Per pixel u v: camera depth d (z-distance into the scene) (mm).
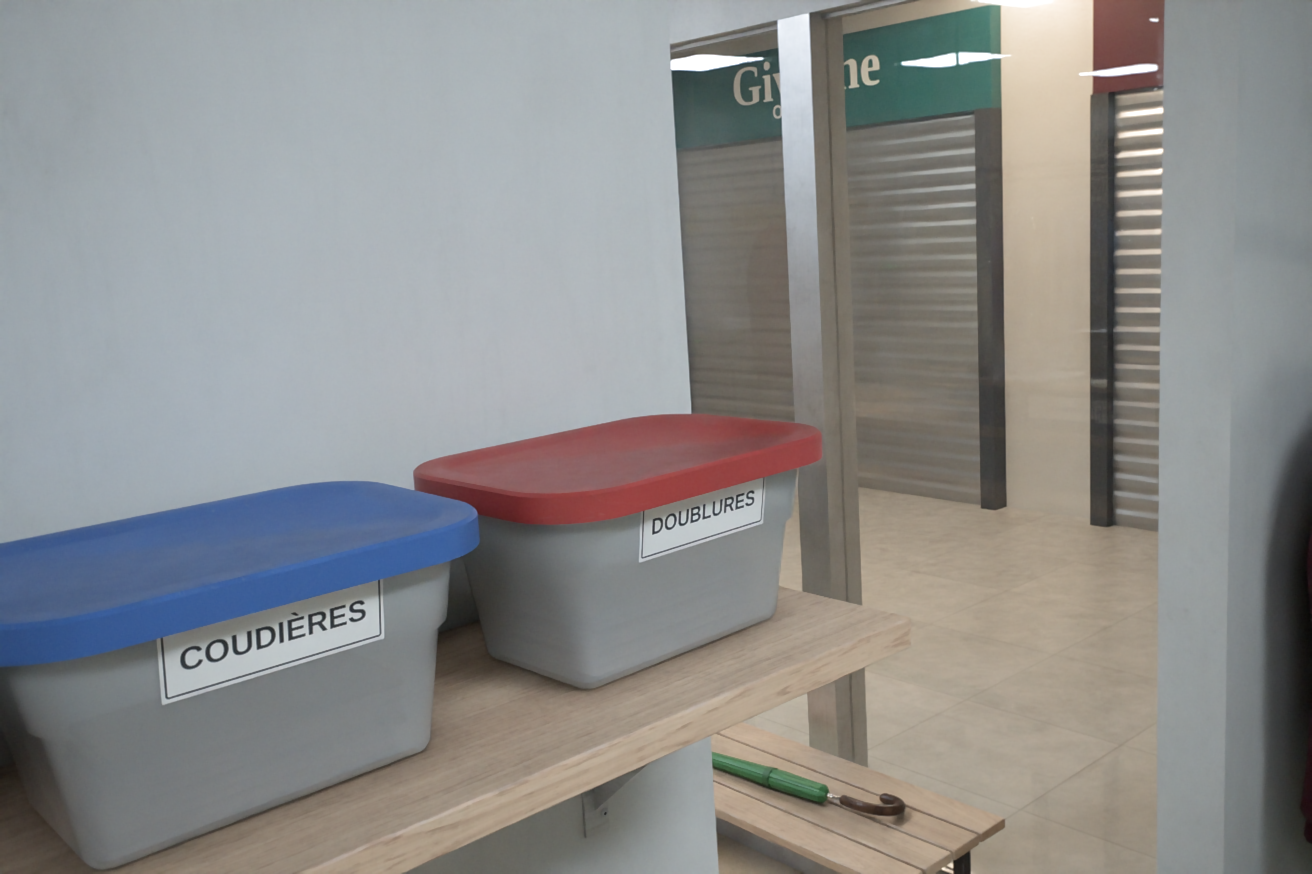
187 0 710
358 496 712
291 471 778
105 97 686
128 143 696
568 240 907
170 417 725
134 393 710
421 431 838
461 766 641
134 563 591
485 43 844
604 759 656
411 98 811
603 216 927
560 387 914
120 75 690
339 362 793
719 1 3065
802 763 3045
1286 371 1790
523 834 929
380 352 812
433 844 589
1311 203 1793
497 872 916
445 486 731
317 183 772
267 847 568
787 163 2985
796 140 2952
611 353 944
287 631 577
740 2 3014
